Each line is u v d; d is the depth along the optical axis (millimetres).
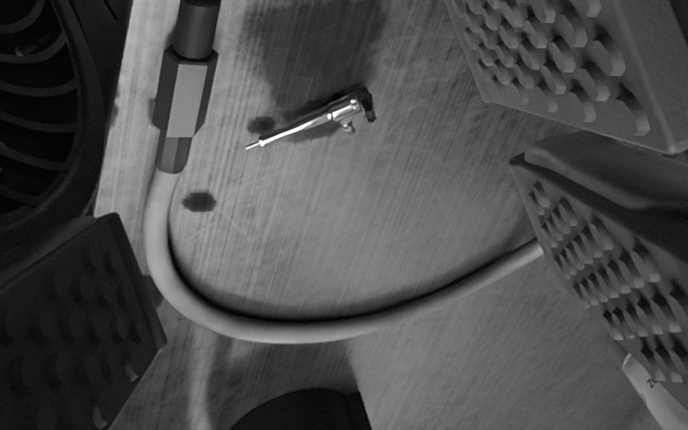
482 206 319
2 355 54
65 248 69
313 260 296
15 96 108
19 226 88
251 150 251
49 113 133
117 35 166
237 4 216
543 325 402
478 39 79
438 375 389
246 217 268
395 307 334
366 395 372
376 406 382
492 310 372
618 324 64
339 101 246
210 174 250
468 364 394
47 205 97
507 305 375
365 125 265
